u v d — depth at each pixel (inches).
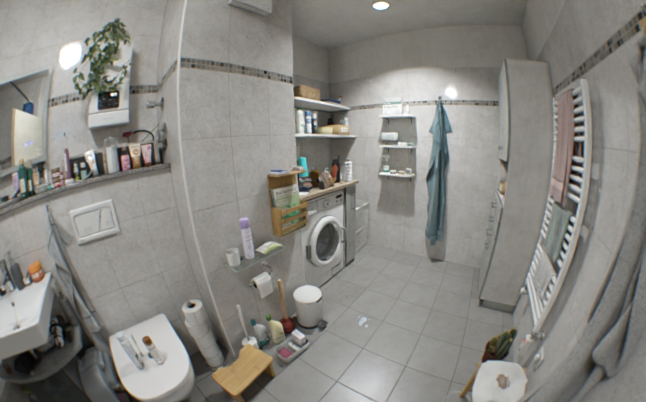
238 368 36.68
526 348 27.60
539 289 29.61
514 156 44.89
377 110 91.31
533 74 35.32
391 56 80.81
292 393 37.49
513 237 48.84
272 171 48.48
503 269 51.84
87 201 25.57
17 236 11.29
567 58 20.24
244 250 44.37
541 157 40.12
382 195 100.06
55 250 18.45
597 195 17.26
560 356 16.03
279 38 44.37
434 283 73.90
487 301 56.10
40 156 18.38
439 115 74.71
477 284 69.10
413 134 84.72
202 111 34.57
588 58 12.41
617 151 10.85
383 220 102.67
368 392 37.16
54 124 20.09
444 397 32.28
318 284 75.87
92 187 26.20
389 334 53.59
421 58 73.89
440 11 53.78
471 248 79.84
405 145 84.62
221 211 41.06
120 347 24.91
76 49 18.42
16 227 11.18
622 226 9.81
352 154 104.41
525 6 32.13
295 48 81.12
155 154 38.54
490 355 35.37
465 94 68.01
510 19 43.67
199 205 37.12
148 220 36.18
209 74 33.85
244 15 35.62
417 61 75.24
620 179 10.62
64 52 15.82
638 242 4.65
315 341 52.85
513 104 41.56
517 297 49.61
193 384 27.00
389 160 93.99
